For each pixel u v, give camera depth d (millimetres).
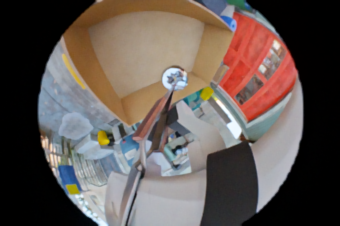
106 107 99
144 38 122
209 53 211
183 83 133
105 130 1357
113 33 67
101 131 1241
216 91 2265
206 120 2314
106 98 109
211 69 248
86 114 737
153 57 186
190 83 295
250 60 823
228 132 2132
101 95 90
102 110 210
